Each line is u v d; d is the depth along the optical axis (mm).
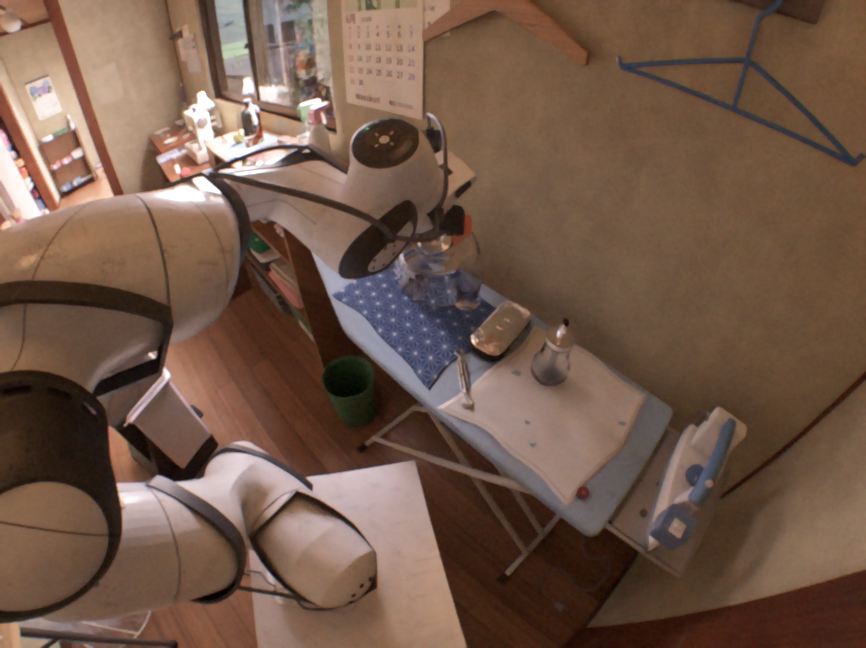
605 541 1174
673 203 577
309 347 1746
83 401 133
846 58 257
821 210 377
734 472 700
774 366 542
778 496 486
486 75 711
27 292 112
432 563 646
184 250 198
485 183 885
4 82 2285
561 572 1106
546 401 729
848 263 370
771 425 585
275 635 513
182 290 200
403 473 788
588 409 713
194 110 1701
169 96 2560
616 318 799
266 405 1589
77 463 113
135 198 184
